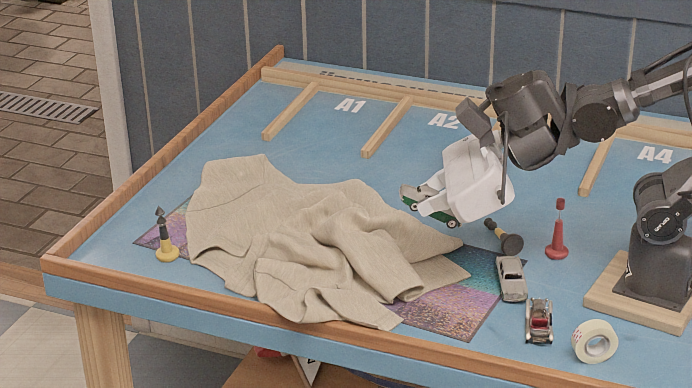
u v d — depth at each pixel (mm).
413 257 1691
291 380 2268
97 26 2471
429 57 2227
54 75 4129
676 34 2026
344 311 1562
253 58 2379
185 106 2501
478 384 1507
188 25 2400
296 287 1658
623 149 1992
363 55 2281
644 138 2011
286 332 1590
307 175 1941
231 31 2368
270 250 1681
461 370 1509
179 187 1917
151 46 2460
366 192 1837
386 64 2270
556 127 1545
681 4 1990
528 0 2091
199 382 2693
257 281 1631
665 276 1574
